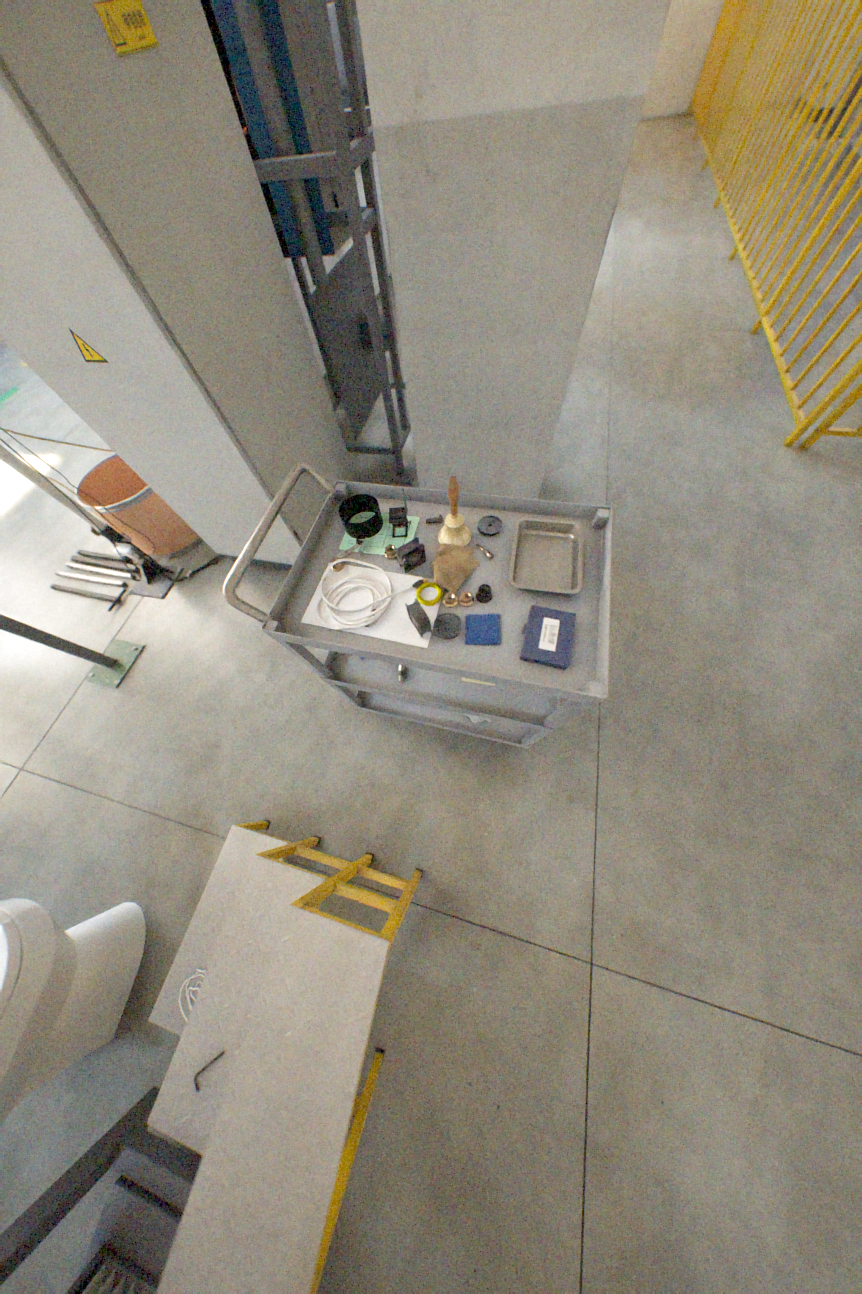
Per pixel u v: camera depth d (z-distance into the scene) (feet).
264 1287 1.463
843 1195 2.561
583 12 1.916
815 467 5.715
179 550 6.134
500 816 3.885
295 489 4.523
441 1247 2.630
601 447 6.432
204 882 3.878
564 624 2.046
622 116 2.164
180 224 2.587
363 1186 2.799
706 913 3.345
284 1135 1.651
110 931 3.442
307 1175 1.588
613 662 4.559
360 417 6.311
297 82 3.398
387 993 3.310
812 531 5.166
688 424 6.482
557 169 2.399
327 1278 2.618
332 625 2.272
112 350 2.851
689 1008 3.069
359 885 3.723
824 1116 2.731
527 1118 2.875
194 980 2.980
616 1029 3.055
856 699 4.070
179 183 2.529
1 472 8.028
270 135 3.417
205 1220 1.559
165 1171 2.559
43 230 2.210
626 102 2.120
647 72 2.022
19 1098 2.648
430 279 3.083
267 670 5.009
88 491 5.560
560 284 2.910
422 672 3.128
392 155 2.518
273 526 4.596
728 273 8.891
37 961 2.599
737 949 3.210
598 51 2.002
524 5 1.937
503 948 3.375
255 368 3.520
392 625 2.227
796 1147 2.678
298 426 4.347
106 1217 2.456
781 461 5.846
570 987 3.205
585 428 6.717
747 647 4.474
